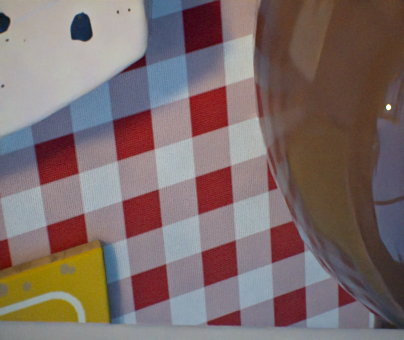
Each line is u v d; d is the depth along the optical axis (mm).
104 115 372
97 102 369
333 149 307
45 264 383
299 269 426
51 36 324
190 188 395
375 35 292
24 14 319
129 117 375
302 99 313
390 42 290
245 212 407
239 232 410
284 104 320
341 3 300
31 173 372
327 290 435
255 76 341
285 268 424
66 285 389
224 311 423
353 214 309
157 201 393
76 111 368
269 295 427
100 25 328
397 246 305
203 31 371
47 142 369
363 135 298
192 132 386
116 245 395
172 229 400
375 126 295
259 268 420
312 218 328
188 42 371
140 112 376
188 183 394
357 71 296
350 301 442
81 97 366
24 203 376
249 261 417
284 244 419
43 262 384
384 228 304
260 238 414
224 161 395
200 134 387
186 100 380
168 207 395
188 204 398
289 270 425
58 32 324
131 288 405
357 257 317
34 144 368
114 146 378
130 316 410
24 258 385
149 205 392
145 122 378
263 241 415
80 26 326
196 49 373
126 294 405
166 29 366
